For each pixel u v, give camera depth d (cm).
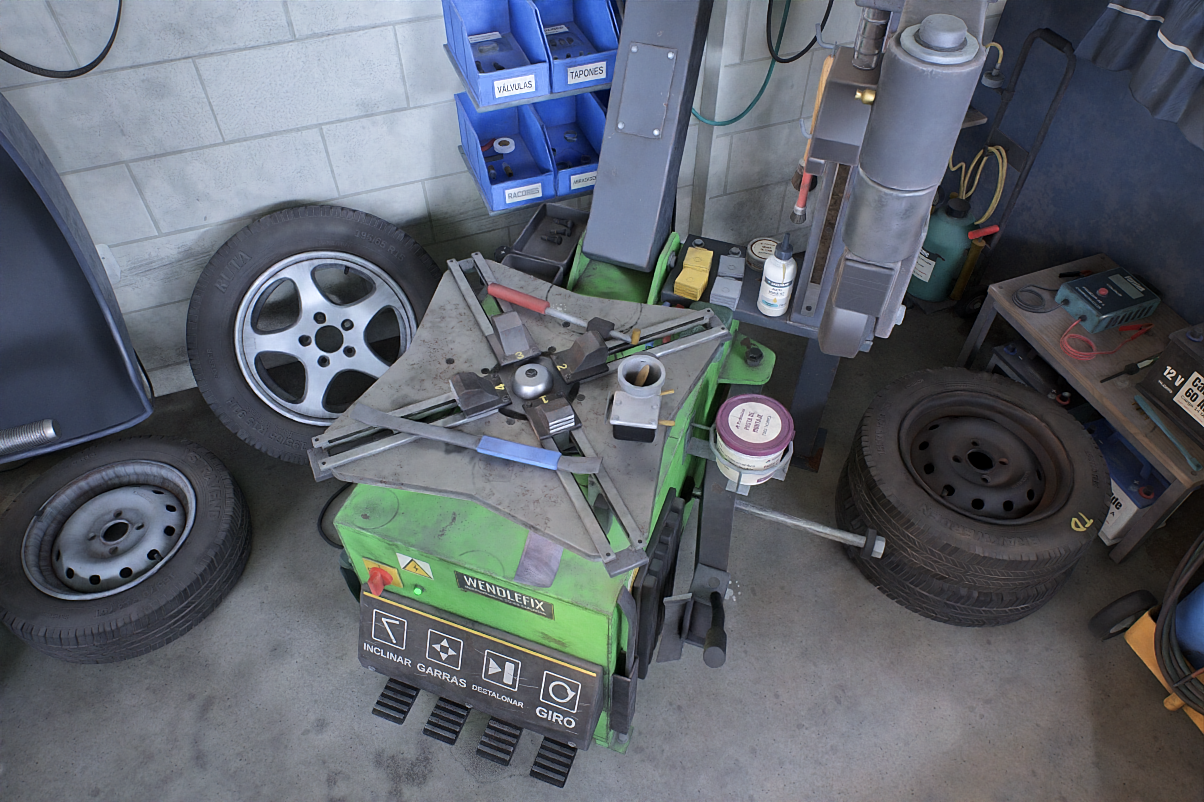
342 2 174.4
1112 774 164.9
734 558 196.8
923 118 42.5
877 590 191.5
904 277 56.6
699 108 226.6
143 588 173.9
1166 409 181.4
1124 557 193.6
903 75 41.6
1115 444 198.1
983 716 172.4
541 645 140.3
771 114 226.9
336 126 193.1
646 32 151.7
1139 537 187.6
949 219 232.2
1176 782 163.9
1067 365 193.4
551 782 150.6
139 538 185.6
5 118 143.8
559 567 128.6
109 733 169.2
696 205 247.6
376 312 198.6
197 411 226.0
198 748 167.4
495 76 166.8
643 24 151.4
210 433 220.9
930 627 185.5
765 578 193.4
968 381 192.7
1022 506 174.4
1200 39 118.7
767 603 189.2
